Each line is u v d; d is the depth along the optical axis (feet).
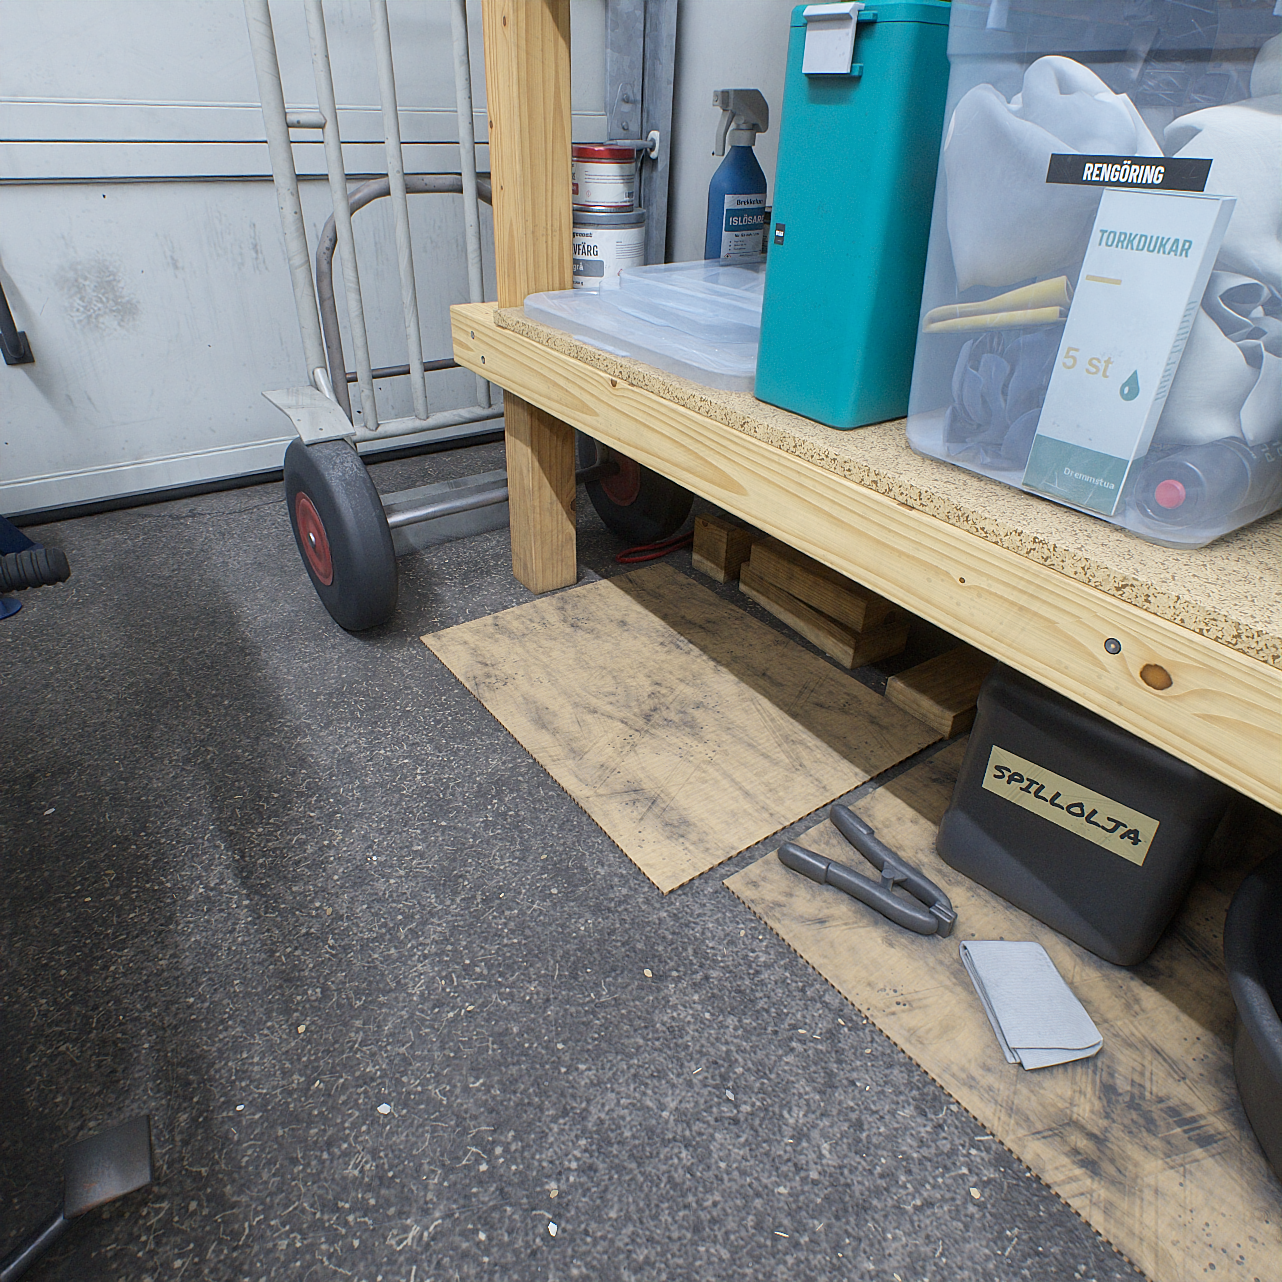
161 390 4.550
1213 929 2.467
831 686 3.440
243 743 3.066
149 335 4.408
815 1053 2.126
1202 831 2.074
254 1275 1.694
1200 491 1.557
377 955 2.330
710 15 4.920
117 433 4.525
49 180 3.906
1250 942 1.937
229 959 2.306
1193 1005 2.255
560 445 3.732
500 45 2.963
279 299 4.670
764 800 2.871
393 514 3.701
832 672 3.525
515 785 2.921
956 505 1.790
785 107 1.989
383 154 4.601
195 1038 2.112
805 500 2.139
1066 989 2.219
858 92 1.825
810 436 2.116
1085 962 2.360
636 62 5.127
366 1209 1.800
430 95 4.633
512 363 3.235
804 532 2.174
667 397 2.513
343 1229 1.767
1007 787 2.378
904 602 1.965
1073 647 1.645
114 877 2.532
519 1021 2.176
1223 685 1.437
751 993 2.264
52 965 2.274
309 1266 1.710
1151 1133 1.970
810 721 3.244
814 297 2.081
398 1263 1.719
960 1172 1.897
